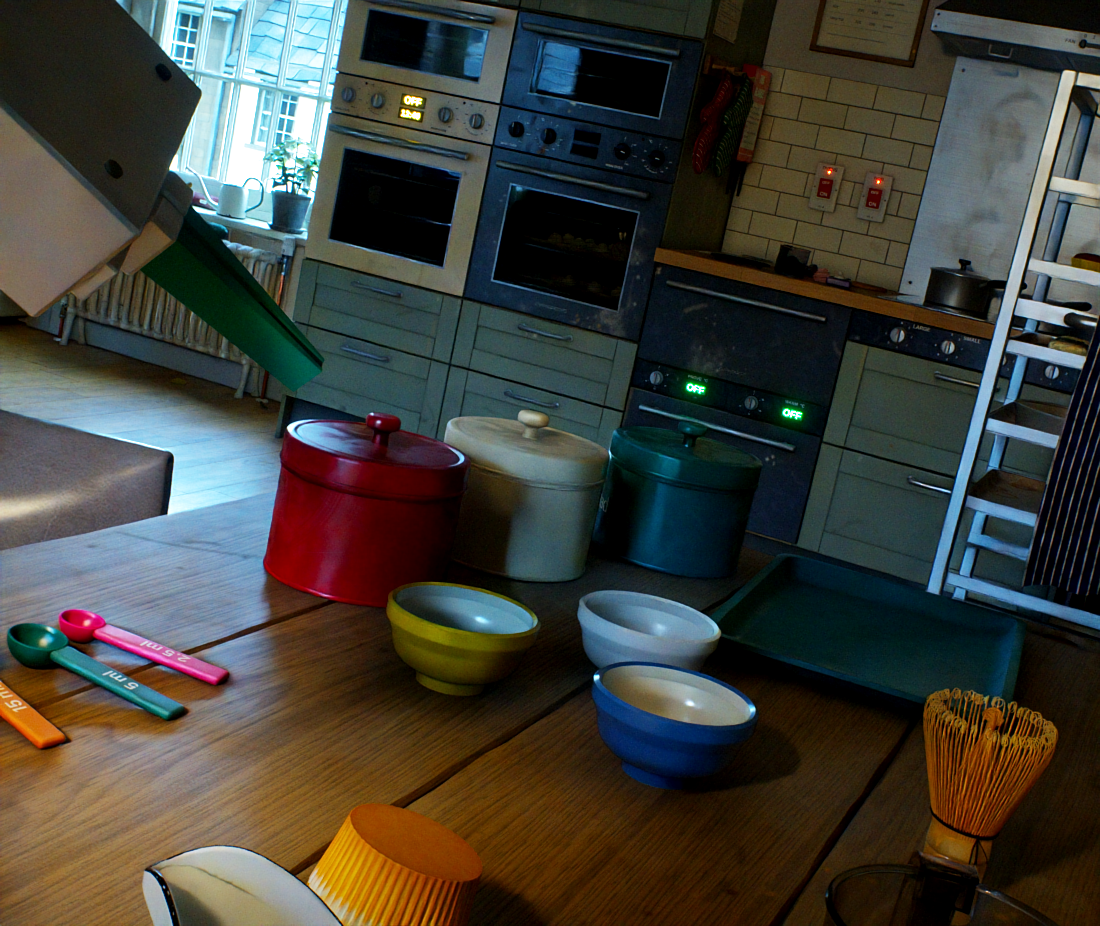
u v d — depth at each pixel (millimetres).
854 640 1137
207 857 456
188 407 5219
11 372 5185
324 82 5702
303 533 983
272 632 902
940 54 4634
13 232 440
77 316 5973
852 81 4735
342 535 973
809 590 1257
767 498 4363
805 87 4795
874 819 811
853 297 4180
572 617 1054
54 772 671
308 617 941
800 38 4800
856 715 973
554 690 904
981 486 2693
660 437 1275
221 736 744
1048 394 4028
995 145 4586
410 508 978
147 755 707
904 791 860
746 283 4345
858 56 4715
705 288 4332
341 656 886
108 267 450
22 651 766
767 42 4839
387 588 986
